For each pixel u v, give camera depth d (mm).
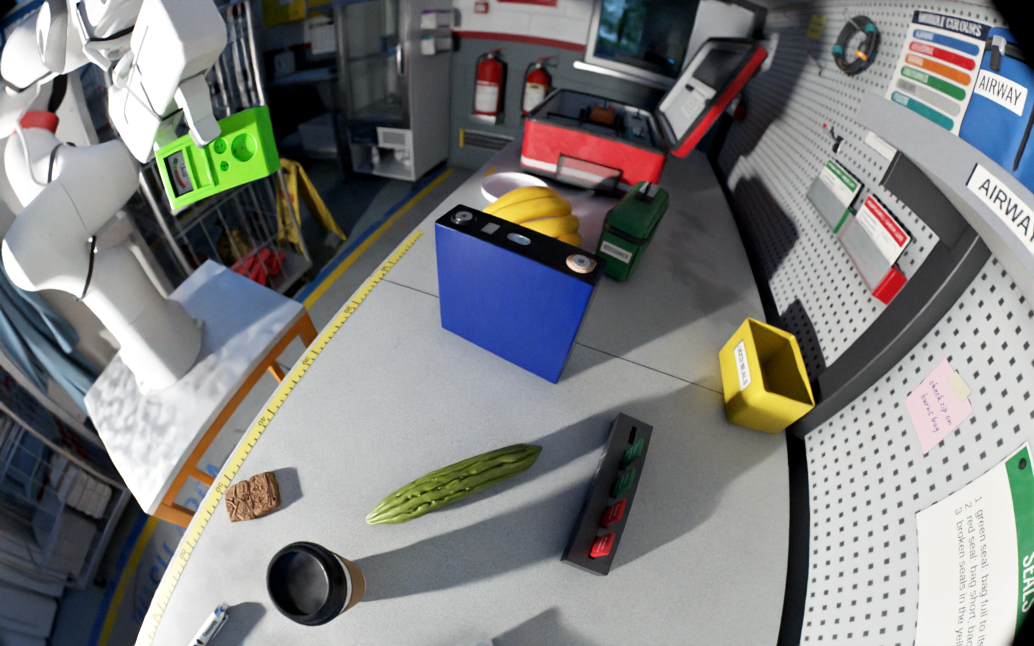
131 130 148
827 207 391
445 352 439
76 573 414
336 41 1585
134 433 345
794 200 554
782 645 256
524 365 427
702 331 507
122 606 526
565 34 1686
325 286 1735
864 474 244
